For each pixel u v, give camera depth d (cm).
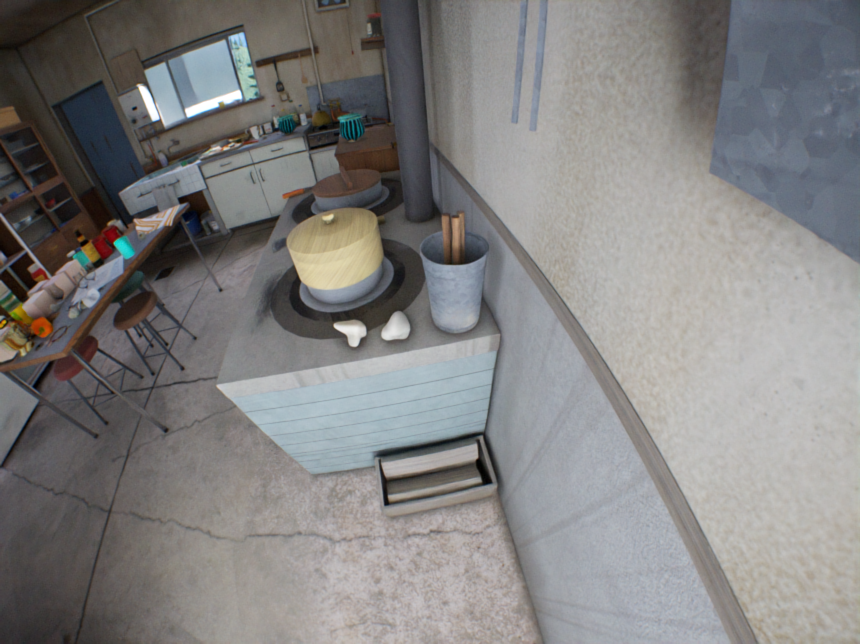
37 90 153.4
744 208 13.5
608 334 31.3
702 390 19.1
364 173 133.9
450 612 74.9
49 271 165.1
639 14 15.3
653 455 25.0
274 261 102.0
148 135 213.8
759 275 13.4
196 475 108.8
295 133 230.8
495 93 44.6
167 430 123.9
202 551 86.2
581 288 35.3
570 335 39.6
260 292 89.6
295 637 68.5
